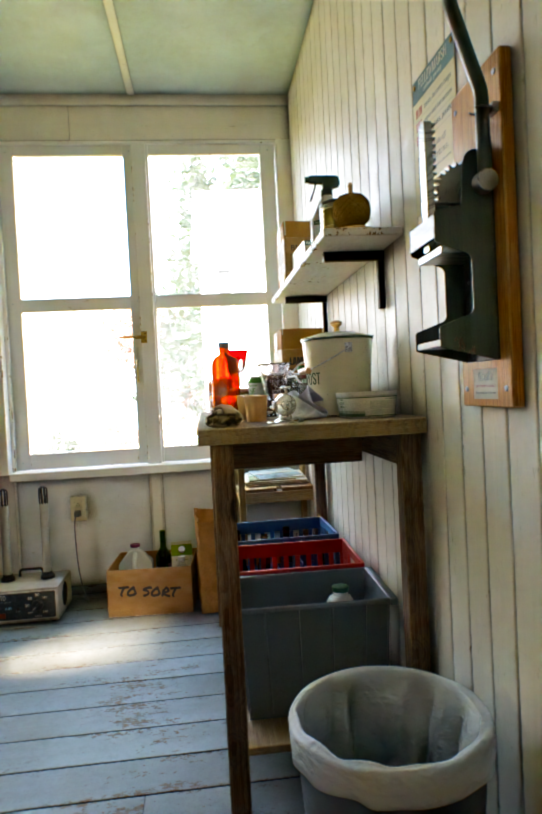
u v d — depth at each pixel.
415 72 1.286
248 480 2.655
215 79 2.782
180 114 2.919
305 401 1.459
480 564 1.102
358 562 1.806
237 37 2.461
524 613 0.954
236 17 2.329
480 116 0.909
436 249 0.953
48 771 1.536
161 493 2.945
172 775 1.495
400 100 1.386
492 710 1.085
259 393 1.932
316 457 1.682
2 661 2.206
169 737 1.661
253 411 1.460
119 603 2.588
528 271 0.889
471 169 0.931
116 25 2.331
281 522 2.399
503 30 0.923
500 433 0.999
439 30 1.154
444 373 1.219
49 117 2.852
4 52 2.483
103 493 2.925
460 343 0.935
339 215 1.453
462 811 0.863
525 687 0.963
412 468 1.339
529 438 0.911
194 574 2.729
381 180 1.556
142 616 2.585
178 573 2.595
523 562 0.948
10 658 2.228
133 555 2.752
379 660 1.446
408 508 1.339
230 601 1.299
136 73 2.698
